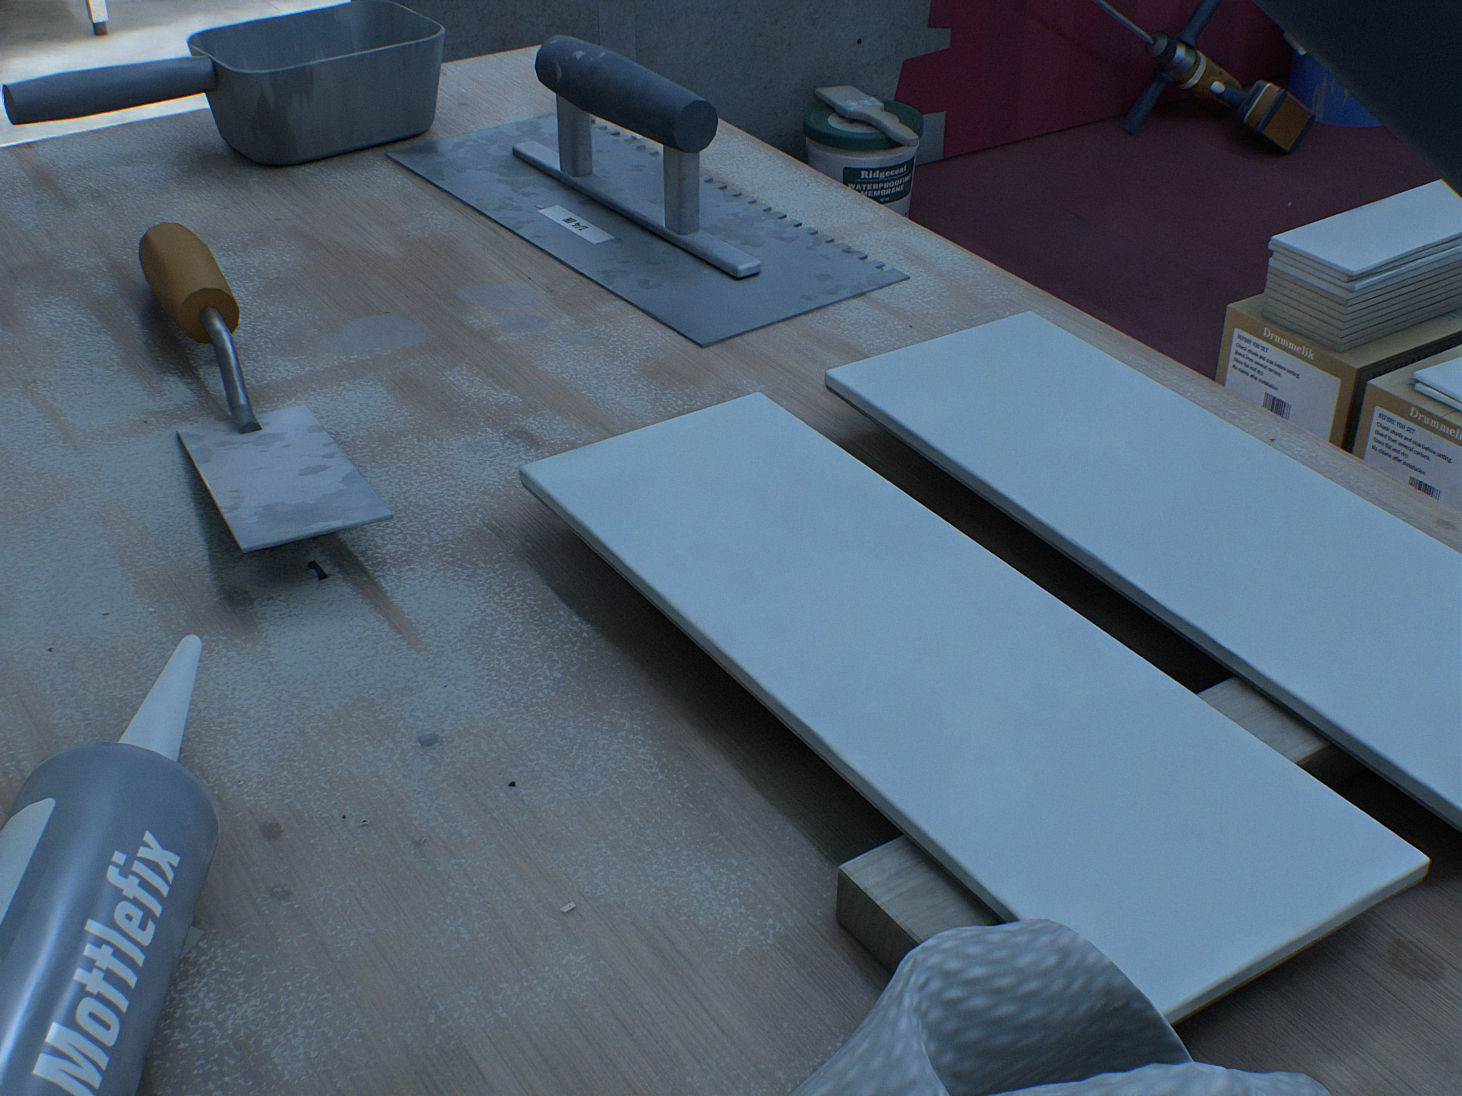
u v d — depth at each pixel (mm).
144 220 866
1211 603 545
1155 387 663
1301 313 1778
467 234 851
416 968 455
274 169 922
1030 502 594
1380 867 447
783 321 771
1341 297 1733
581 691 552
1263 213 2894
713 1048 433
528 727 537
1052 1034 398
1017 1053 398
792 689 509
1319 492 599
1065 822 461
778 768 521
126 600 593
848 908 461
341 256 830
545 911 472
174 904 426
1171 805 467
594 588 600
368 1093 422
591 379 726
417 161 927
